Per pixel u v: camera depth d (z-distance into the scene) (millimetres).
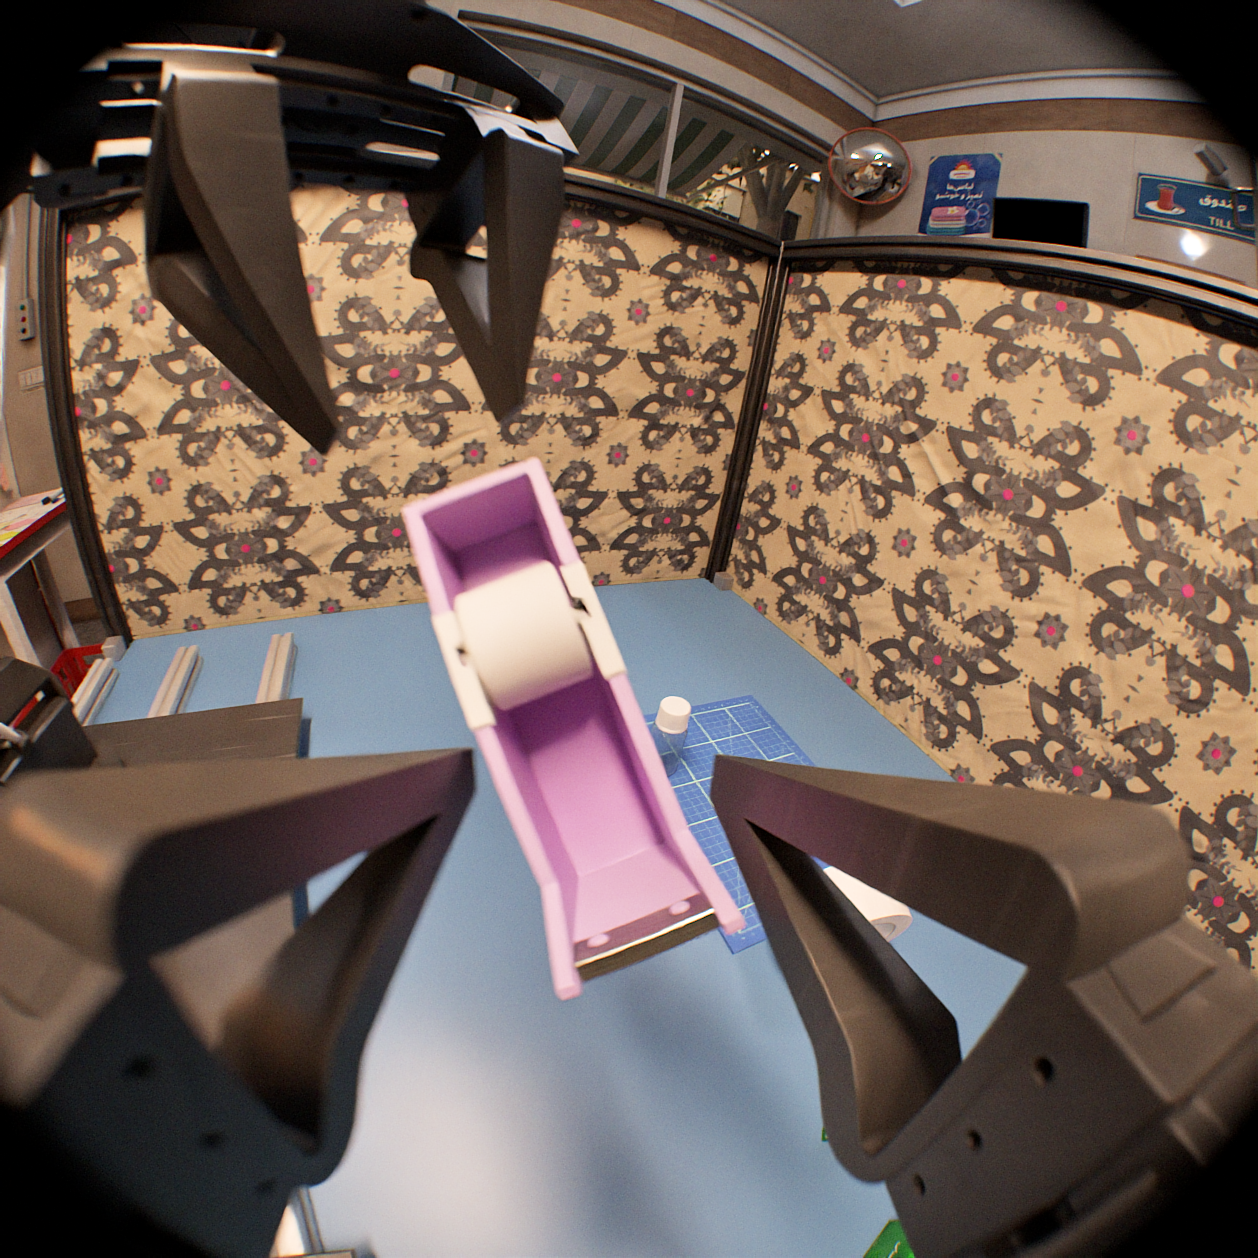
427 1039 259
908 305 512
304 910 316
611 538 850
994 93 1154
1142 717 340
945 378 497
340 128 80
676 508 875
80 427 368
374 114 70
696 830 459
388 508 653
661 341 692
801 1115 237
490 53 75
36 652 708
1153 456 299
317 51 52
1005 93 1108
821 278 624
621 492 810
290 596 645
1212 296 183
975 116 1317
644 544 887
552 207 95
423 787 70
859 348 601
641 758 94
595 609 96
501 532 124
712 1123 233
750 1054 279
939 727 582
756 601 900
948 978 328
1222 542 250
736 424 832
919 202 1831
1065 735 422
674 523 891
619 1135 223
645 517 857
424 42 64
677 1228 168
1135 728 347
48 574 723
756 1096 250
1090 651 392
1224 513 243
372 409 571
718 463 861
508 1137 211
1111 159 887
